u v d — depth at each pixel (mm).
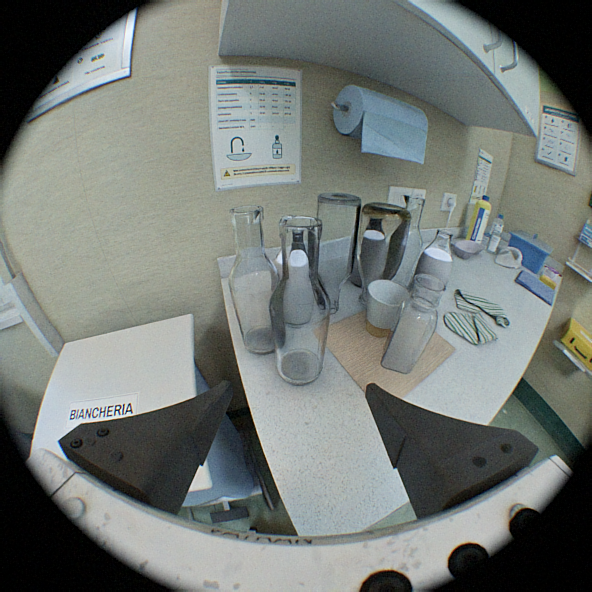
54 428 180
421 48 195
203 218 472
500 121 385
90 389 280
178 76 261
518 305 466
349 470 203
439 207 779
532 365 914
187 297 565
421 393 288
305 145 466
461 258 723
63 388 257
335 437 242
